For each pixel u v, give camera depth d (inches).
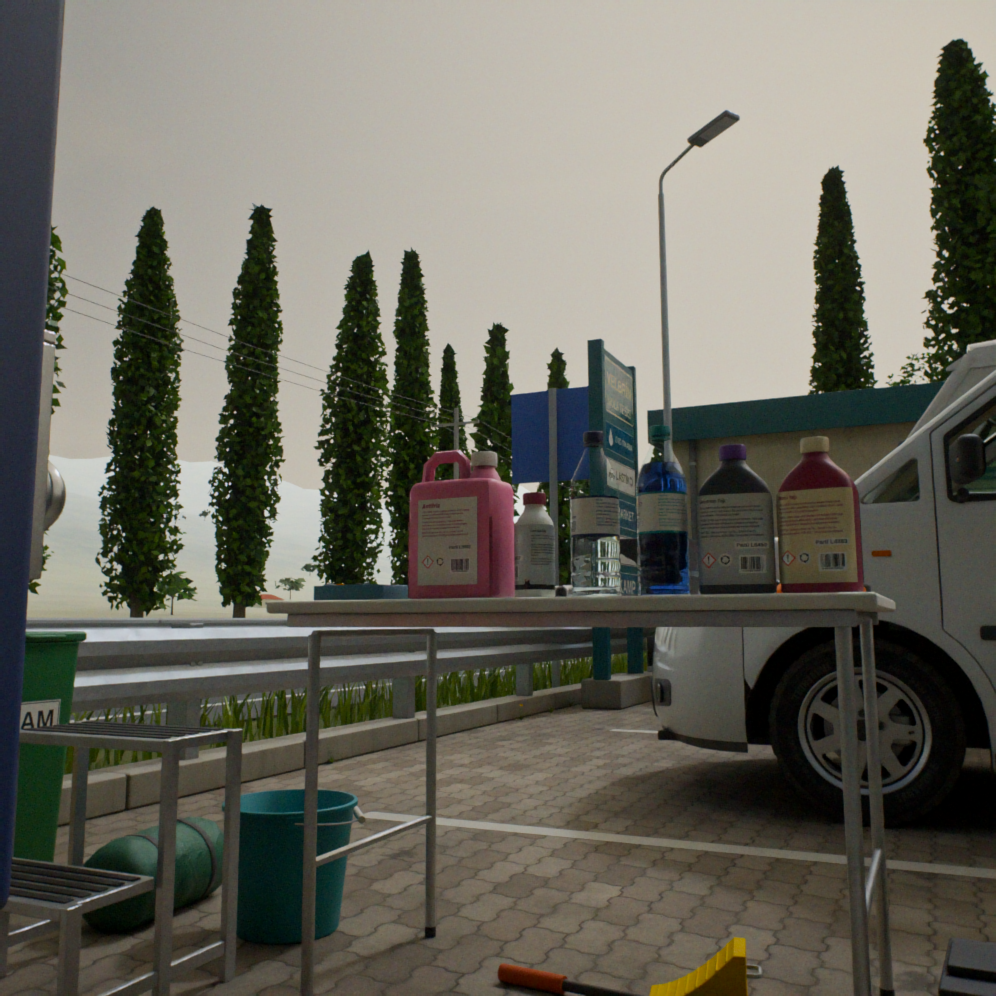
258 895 77.77
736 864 102.51
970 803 136.01
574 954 75.02
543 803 137.25
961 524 118.37
